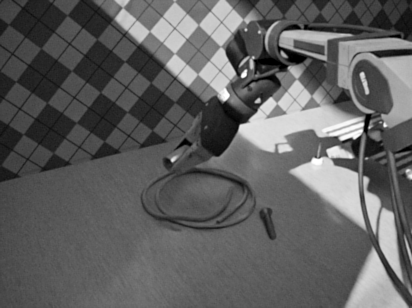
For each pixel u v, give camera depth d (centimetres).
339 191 100.4
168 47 106.7
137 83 107.0
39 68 95.2
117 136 110.3
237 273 79.8
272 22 71.1
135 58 104.2
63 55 96.5
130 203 96.0
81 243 85.5
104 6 96.0
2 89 93.4
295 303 74.1
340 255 83.5
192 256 83.3
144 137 113.7
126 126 110.3
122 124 109.6
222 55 114.0
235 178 102.3
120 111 108.0
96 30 97.4
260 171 106.7
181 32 106.5
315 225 90.8
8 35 89.4
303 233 88.7
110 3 96.3
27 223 89.8
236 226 90.4
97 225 89.9
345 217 92.8
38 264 80.4
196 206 95.5
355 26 60.8
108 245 85.2
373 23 132.0
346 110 134.4
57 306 72.6
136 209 94.4
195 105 116.5
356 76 49.4
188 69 111.4
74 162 108.0
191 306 73.5
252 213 93.8
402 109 44.3
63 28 94.0
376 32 54.7
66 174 104.5
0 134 97.1
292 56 69.4
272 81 76.1
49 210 93.4
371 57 46.7
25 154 101.6
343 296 75.2
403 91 44.1
